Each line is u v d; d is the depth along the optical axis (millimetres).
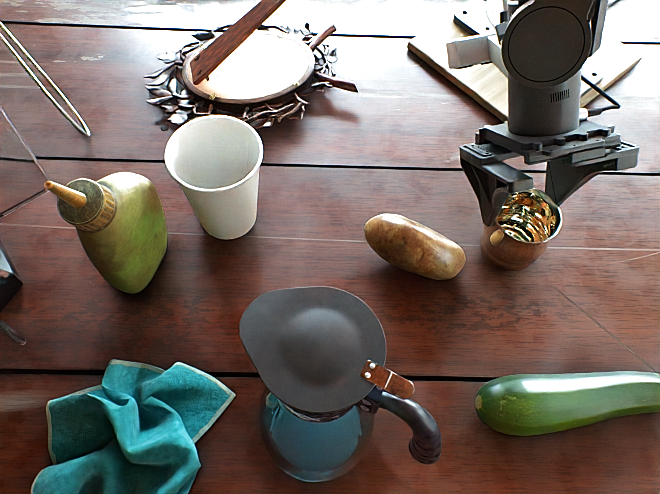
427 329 576
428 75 750
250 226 621
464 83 727
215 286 592
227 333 568
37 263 599
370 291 595
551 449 524
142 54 751
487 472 513
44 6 788
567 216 648
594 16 419
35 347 555
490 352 567
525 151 471
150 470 498
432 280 603
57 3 792
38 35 762
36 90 715
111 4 795
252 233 624
